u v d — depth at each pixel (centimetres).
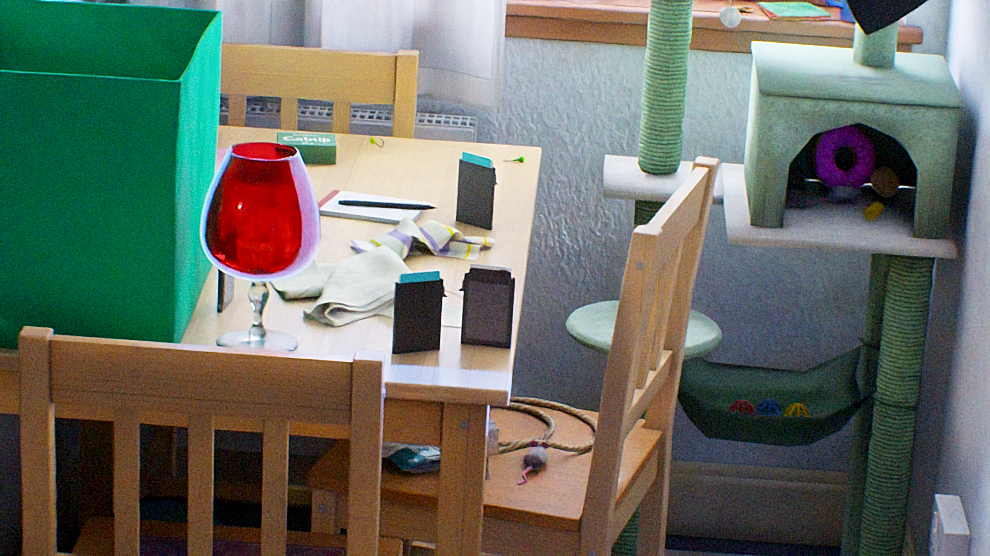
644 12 458.0
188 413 343.7
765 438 438.0
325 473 385.5
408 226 388.2
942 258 444.6
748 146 438.2
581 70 464.5
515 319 362.4
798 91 412.1
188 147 343.2
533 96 466.4
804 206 429.8
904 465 430.1
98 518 365.9
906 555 455.9
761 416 434.5
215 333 350.6
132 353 310.8
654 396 397.5
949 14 456.5
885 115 412.7
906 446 429.0
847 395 446.0
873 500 432.5
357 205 404.9
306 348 347.1
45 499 318.3
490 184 397.8
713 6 464.0
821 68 426.0
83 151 332.4
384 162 431.2
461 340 352.0
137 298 337.7
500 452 393.8
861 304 473.9
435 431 342.5
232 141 438.0
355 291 365.1
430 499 380.2
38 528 319.7
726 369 455.3
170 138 331.7
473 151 440.3
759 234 416.7
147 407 313.5
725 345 477.6
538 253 474.6
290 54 450.7
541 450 391.7
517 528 378.7
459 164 400.7
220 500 490.4
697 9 461.0
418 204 404.8
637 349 367.9
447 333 355.6
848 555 464.3
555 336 478.9
